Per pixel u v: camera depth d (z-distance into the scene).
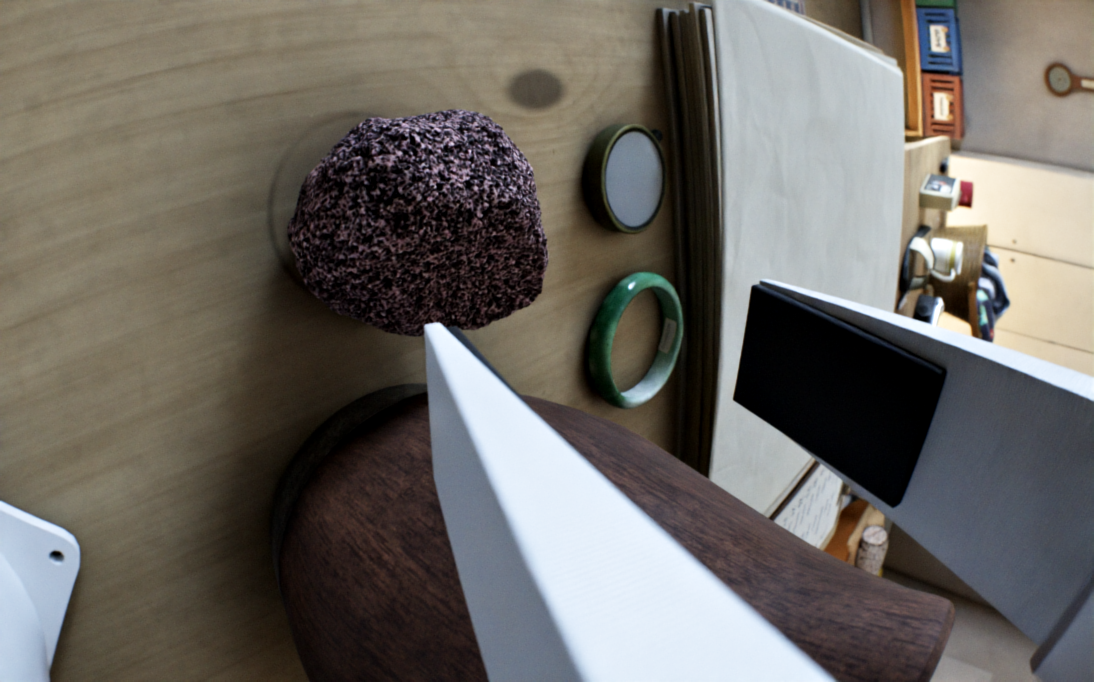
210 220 0.146
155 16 0.119
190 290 0.146
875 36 2.633
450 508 0.053
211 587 0.163
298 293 0.169
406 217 0.133
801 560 0.096
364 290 0.138
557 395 0.259
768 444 0.385
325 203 0.132
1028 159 2.155
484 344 0.224
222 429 0.160
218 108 0.139
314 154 0.163
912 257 0.953
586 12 0.222
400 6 0.168
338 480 0.144
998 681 2.256
